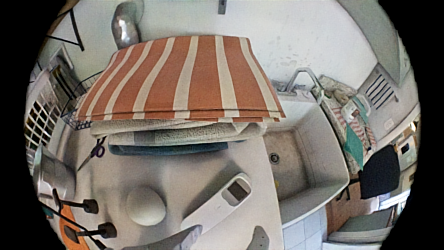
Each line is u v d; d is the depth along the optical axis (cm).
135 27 21.6
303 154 66.6
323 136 51.0
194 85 12.2
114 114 9.6
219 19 28.6
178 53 16.8
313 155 57.8
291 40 35.1
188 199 17.3
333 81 51.5
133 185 16.7
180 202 16.8
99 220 9.8
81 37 12.9
